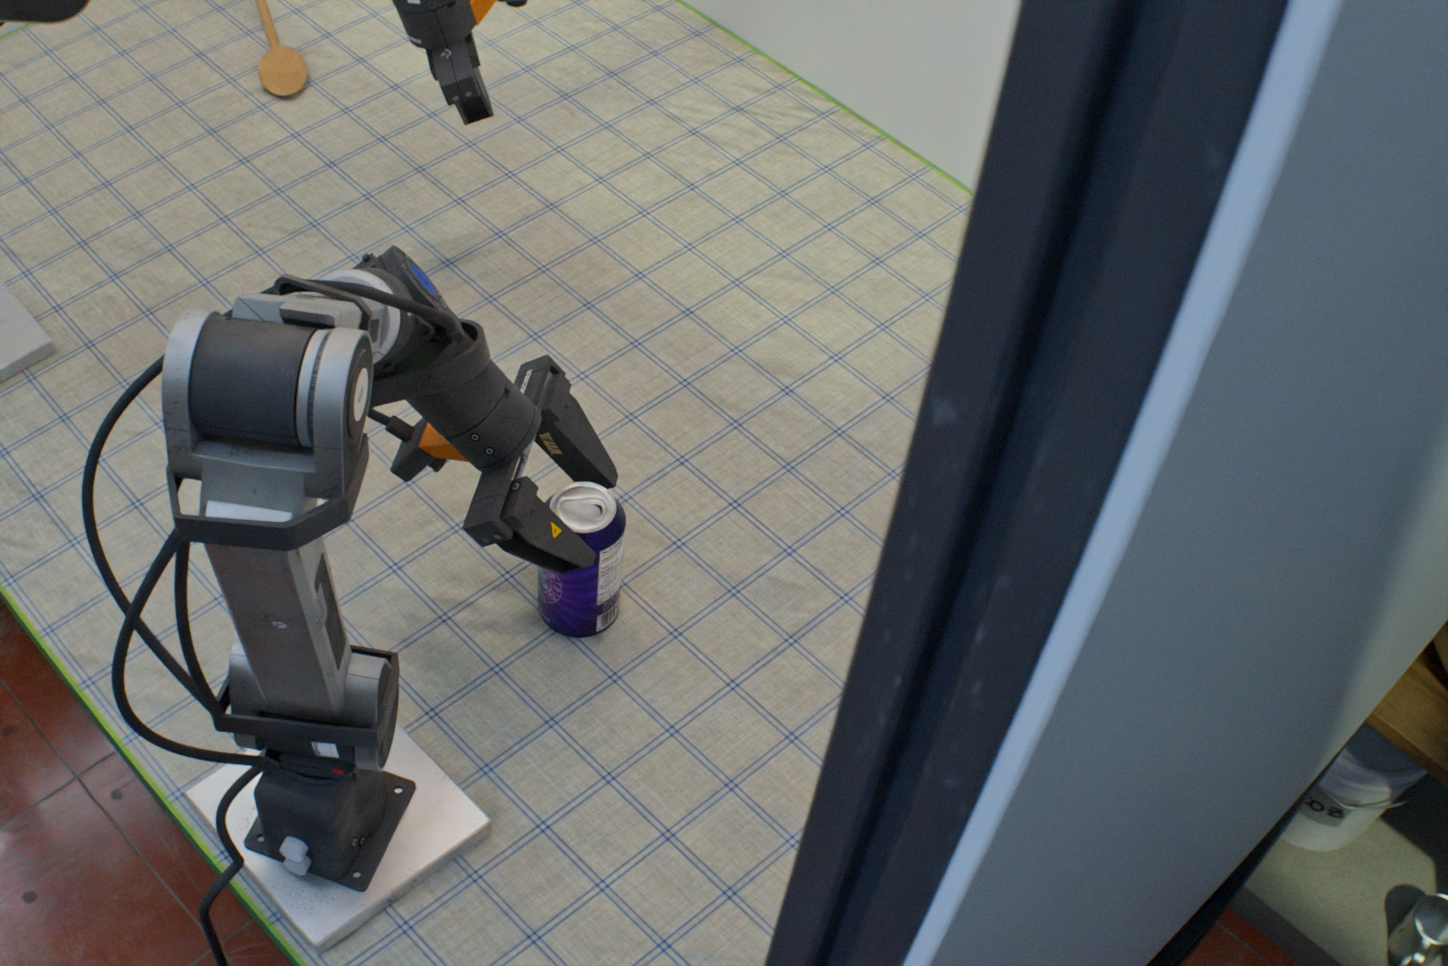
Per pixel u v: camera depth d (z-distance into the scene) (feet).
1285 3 0.664
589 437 3.910
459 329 3.530
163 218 4.983
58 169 5.108
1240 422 0.946
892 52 5.255
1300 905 6.396
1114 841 1.701
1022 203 0.841
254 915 3.587
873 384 4.724
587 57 5.632
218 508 2.682
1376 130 0.799
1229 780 2.235
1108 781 1.405
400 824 3.672
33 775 6.614
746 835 3.779
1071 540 0.943
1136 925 2.646
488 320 4.784
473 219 5.058
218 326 2.643
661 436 4.544
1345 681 2.743
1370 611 2.302
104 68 5.462
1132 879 2.100
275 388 2.603
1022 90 0.801
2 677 6.908
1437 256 1.112
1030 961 1.852
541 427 3.833
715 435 4.560
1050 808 1.273
